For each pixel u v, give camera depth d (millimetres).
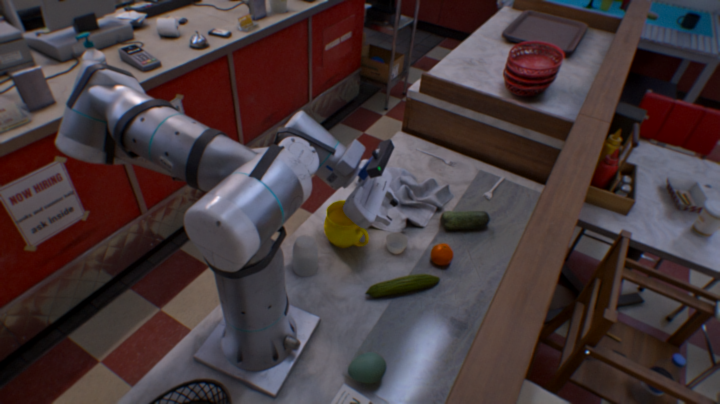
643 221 1574
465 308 1070
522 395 879
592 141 1070
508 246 1234
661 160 1870
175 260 2254
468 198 1375
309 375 920
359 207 1022
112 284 2113
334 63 2982
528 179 1495
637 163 1842
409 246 1209
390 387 912
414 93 1542
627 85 3586
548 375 1928
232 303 785
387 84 3367
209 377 903
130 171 1882
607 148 1650
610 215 1586
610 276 1290
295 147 970
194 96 2034
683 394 1117
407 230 1255
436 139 1599
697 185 1696
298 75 2677
